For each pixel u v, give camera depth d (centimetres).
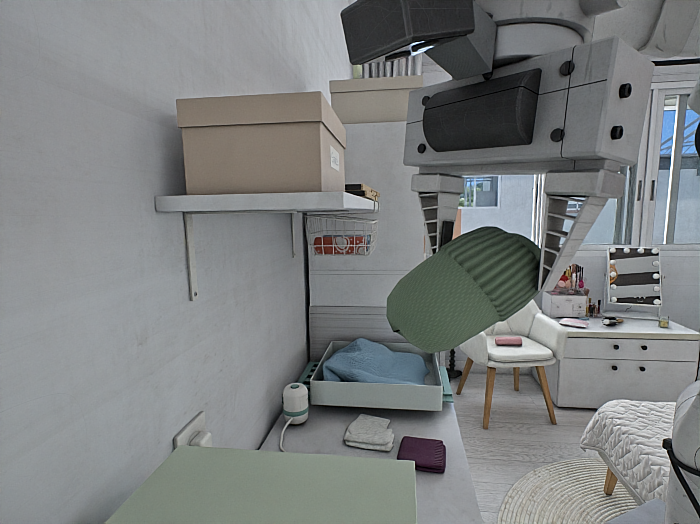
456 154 22.9
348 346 126.8
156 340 55.8
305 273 140.0
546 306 287.0
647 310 295.3
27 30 36.7
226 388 77.8
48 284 38.9
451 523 68.7
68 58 41.2
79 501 42.6
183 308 62.7
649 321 268.0
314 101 51.6
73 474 41.8
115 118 47.9
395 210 130.4
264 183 54.3
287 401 99.1
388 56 17.8
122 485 49.1
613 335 246.7
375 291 135.0
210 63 71.3
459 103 20.7
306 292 141.4
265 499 42.2
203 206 54.4
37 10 37.7
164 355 57.7
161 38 56.9
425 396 101.2
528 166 20.8
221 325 75.7
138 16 52.0
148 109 54.0
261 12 96.7
